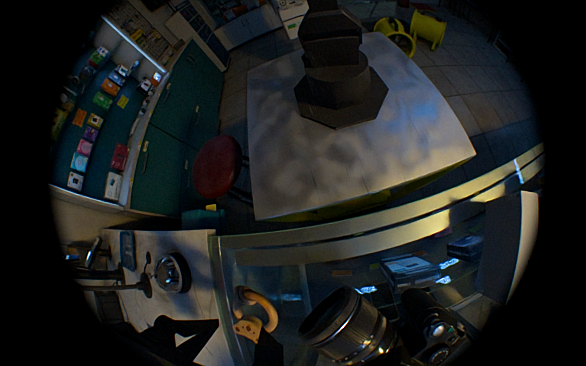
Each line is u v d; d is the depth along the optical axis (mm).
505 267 54
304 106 335
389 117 279
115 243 367
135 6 587
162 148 891
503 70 764
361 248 170
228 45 2252
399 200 965
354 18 163
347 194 262
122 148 690
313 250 186
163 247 256
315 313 137
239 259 210
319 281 538
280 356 59
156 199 775
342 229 184
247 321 149
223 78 1941
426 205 159
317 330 87
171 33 1242
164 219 922
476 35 1023
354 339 78
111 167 623
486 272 80
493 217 98
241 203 1324
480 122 849
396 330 86
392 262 262
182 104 1122
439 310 69
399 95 285
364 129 288
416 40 1323
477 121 864
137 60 704
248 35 2163
